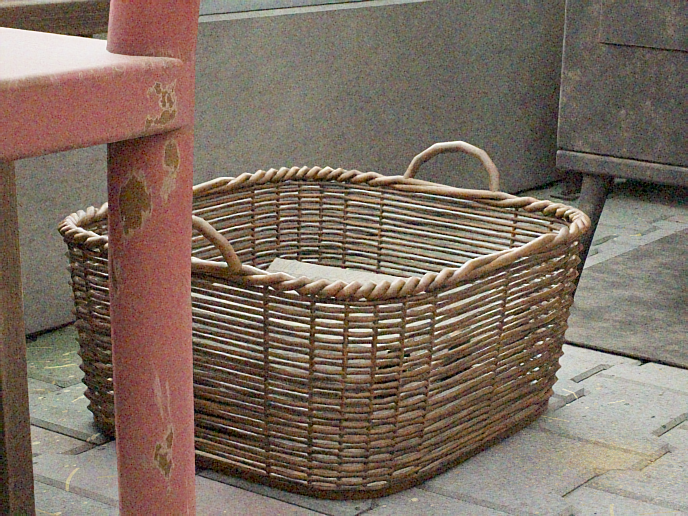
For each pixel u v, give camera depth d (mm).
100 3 1301
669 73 1908
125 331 669
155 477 684
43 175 1810
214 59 2021
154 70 629
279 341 1364
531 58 2692
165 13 636
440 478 1464
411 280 1346
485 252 1725
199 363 1429
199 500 1395
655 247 2362
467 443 1494
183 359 677
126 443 684
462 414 1465
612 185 2782
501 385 1516
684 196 2768
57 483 1427
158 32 637
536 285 1520
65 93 589
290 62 2151
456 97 2514
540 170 2782
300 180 1815
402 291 1340
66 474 1444
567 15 1970
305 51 2174
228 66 2046
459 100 2523
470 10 2507
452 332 1417
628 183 2865
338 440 1375
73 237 1485
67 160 1837
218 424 1437
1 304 1288
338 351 1350
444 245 1751
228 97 2056
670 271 2224
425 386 1402
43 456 1485
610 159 1971
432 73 2446
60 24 1268
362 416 1371
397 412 1383
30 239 1809
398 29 2350
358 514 1388
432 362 1407
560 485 1456
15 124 570
